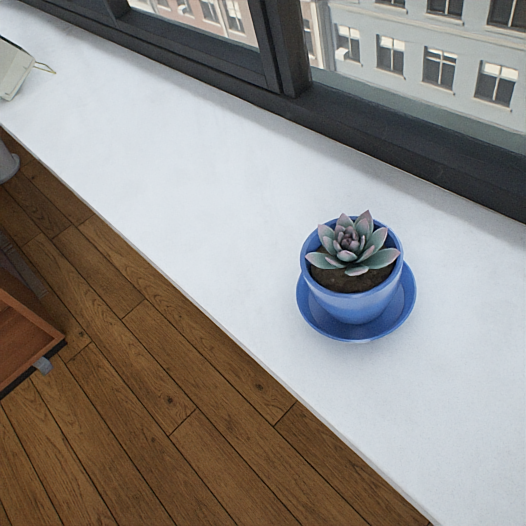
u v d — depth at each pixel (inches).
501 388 15.03
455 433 14.53
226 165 25.17
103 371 55.85
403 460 14.39
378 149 22.31
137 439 49.61
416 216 20.10
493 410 14.68
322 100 24.51
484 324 16.46
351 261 15.32
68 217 75.48
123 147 28.51
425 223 19.76
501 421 14.44
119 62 35.78
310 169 23.46
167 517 44.15
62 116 32.62
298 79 24.53
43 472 49.74
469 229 19.07
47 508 47.28
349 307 15.31
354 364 16.65
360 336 17.01
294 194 22.62
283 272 19.88
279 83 25.08
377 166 22.50
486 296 17.10
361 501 41.30
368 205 21.11
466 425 14.60
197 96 30.17
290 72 23.86
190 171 25.57
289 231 21.23
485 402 14.88
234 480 44.83
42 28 43.88
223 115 28.16
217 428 48.35
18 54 34.07
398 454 14.53
